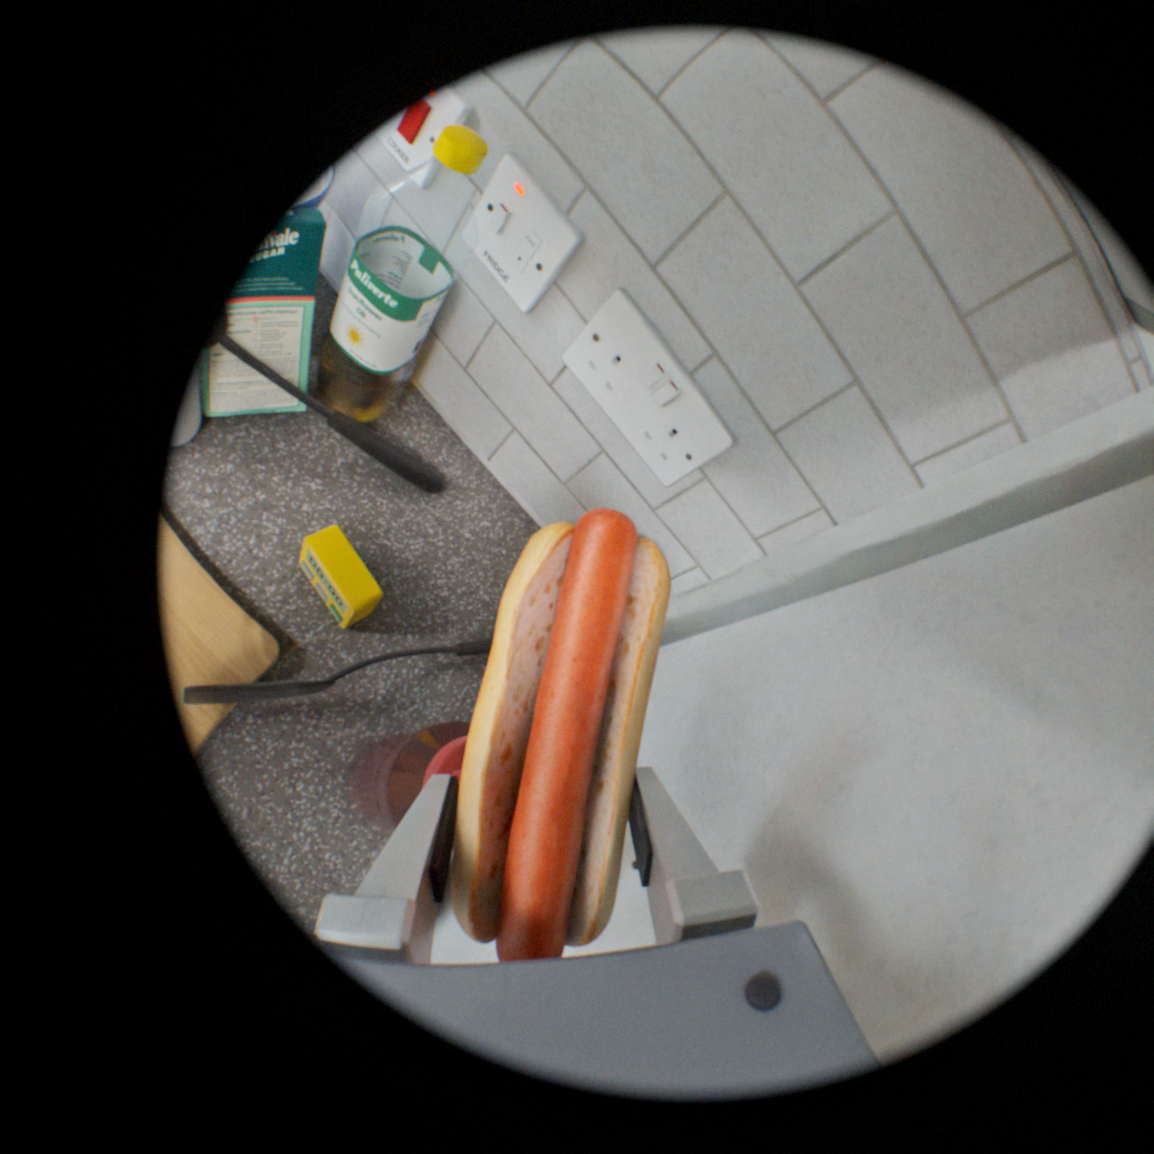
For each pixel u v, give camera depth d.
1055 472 0.303
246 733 0.292
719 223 0.289
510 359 0.419
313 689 0.300
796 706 0.295
